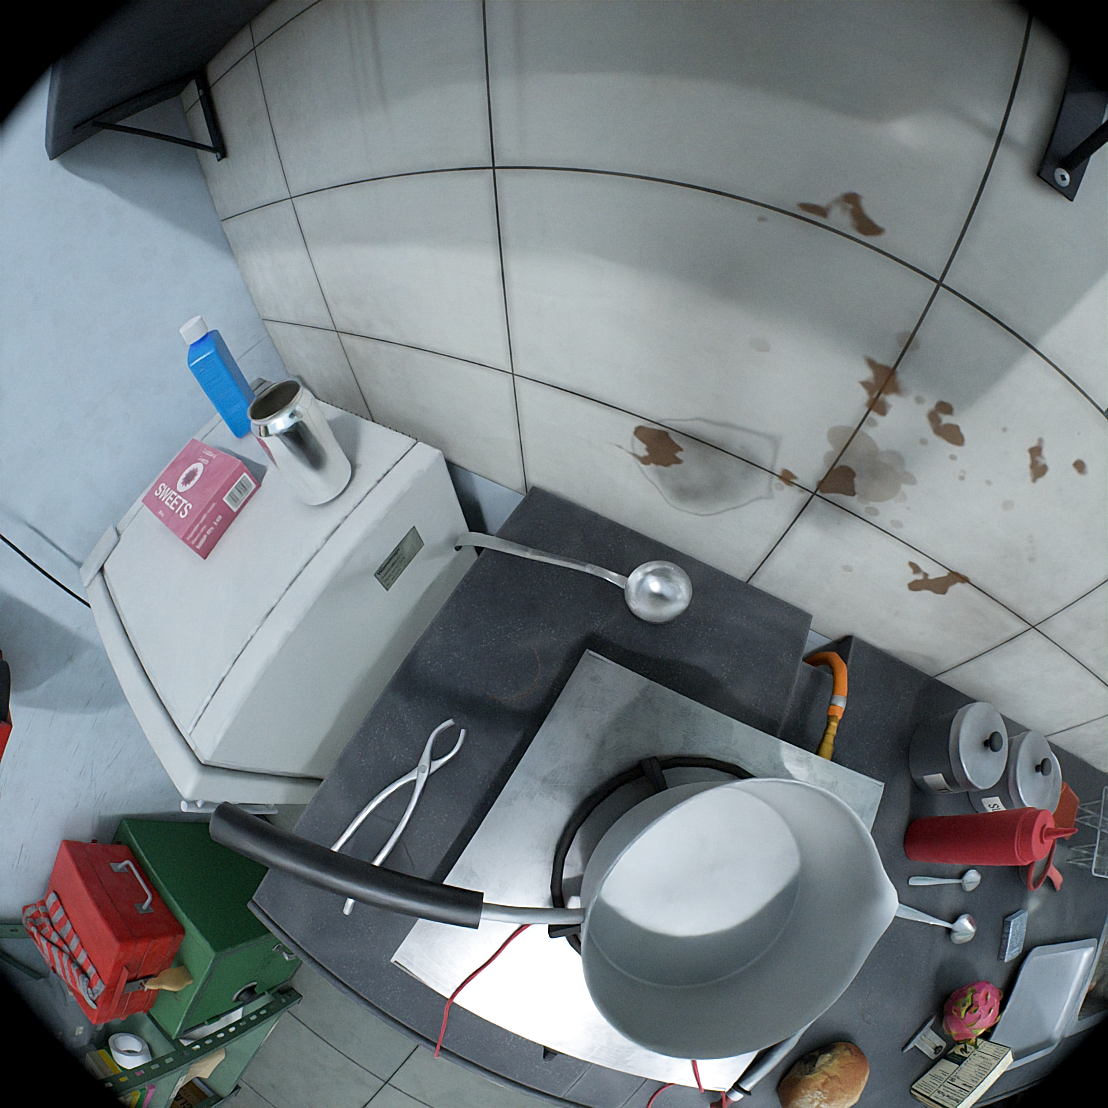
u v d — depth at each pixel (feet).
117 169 0.482
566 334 1.031
